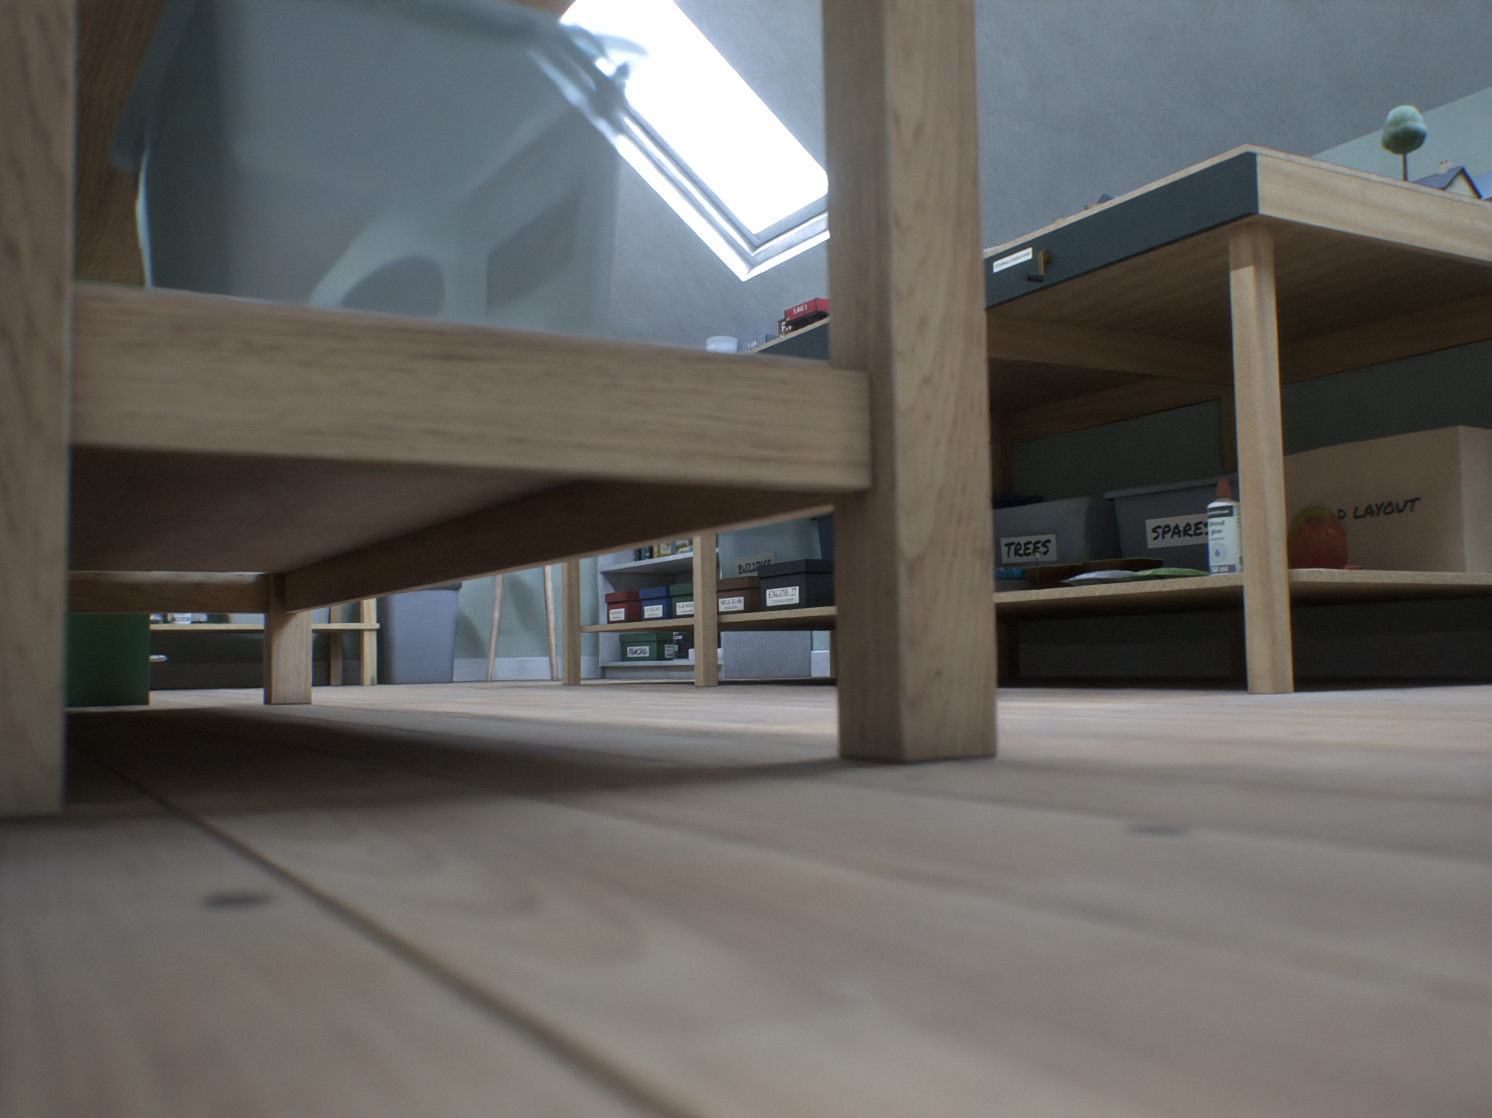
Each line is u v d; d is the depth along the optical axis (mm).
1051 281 2311
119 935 314
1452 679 2707
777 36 3876
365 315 725
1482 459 2372
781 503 956
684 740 1063
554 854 435
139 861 436
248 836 497
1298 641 3189
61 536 584
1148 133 3409
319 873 403
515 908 339
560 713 1712
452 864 417
